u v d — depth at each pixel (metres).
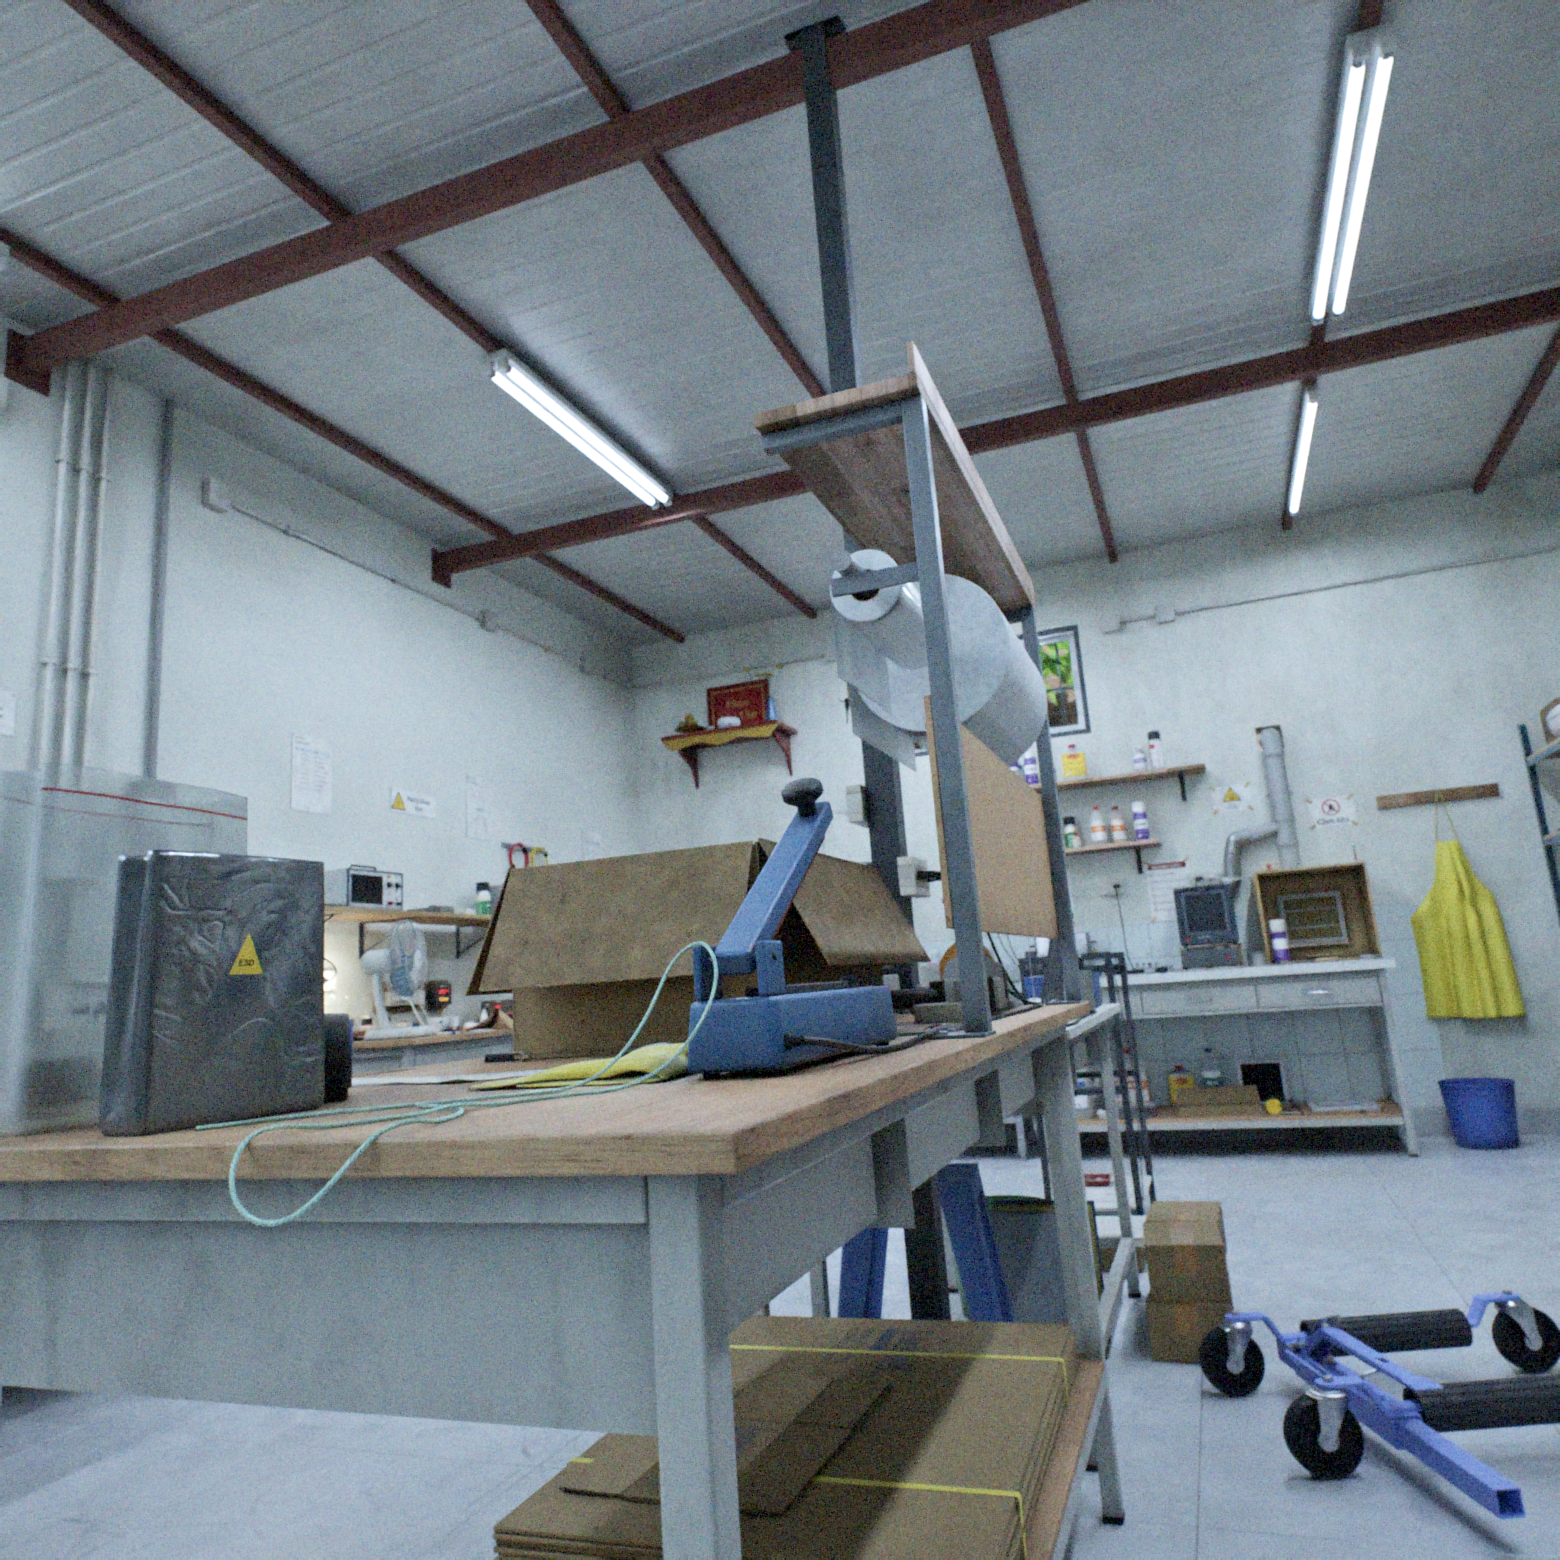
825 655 6.540
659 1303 0.568
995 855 1.474
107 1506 2.119
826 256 2.465
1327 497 5.503
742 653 6.783
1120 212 3.302
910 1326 1.868
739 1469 1.341
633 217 3.176
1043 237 3.395
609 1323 0.606
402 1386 0.644
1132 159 3.087
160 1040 0.725
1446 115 3.007
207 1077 0.751
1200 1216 2.779
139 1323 0.719
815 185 2.507
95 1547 1.953
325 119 2.752
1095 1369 1.783
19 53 2.508
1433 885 5.239
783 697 6.636
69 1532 2.020
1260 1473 1.921
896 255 3.425
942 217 3.268
